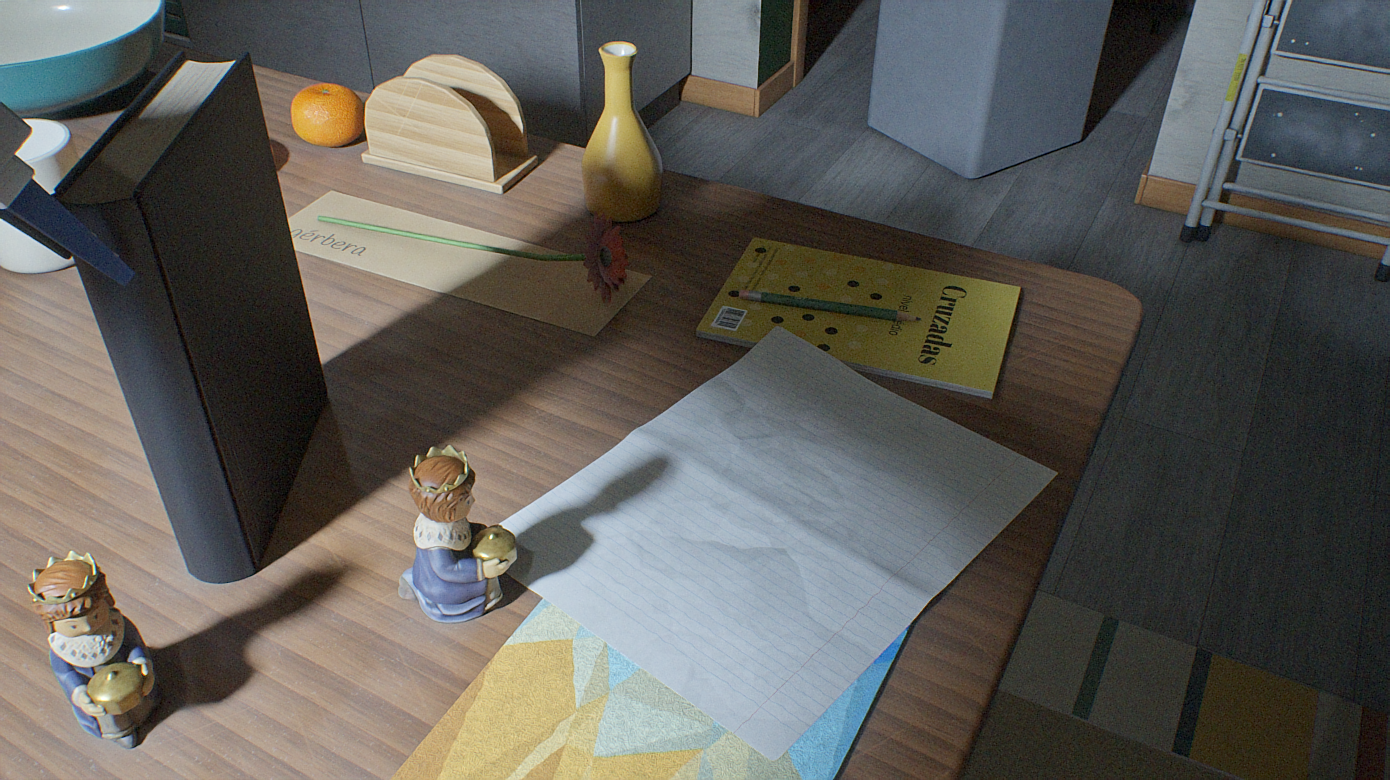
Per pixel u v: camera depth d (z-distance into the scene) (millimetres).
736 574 648
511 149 1027
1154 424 1938
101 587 525
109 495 698
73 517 684
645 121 2767
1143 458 1871
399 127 996
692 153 2690
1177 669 1536
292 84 1164
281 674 596
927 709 583
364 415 759
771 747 561
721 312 845
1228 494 1807
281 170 1022
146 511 688
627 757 556
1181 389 2013
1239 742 1449
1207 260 2344
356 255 912
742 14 2719
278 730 570
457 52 2526
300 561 658
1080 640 1573
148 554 661
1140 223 2458
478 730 568
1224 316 2189
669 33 2699
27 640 612
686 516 684
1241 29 2248
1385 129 2152
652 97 2719
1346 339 2134
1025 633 1582
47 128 889
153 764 554
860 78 3031
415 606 633
